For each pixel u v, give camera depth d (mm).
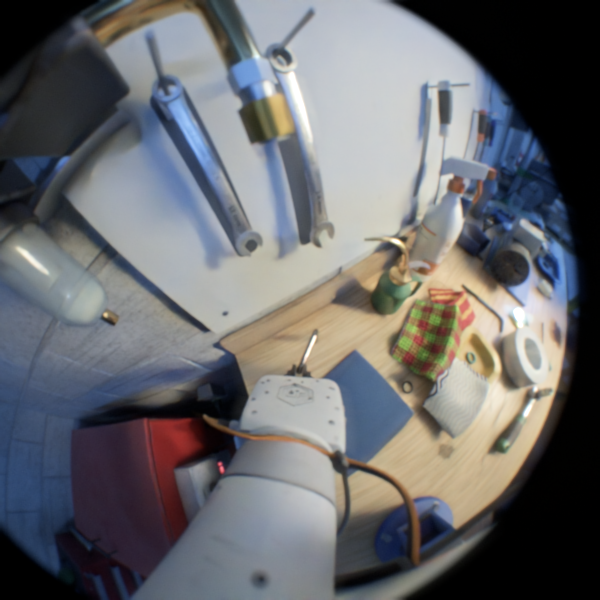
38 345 145
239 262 171
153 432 312
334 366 260
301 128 69
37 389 224
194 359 351
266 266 188
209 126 70
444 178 135
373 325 265
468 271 183
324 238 183
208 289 184
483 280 147
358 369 233
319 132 85
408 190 150
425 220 174
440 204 131
